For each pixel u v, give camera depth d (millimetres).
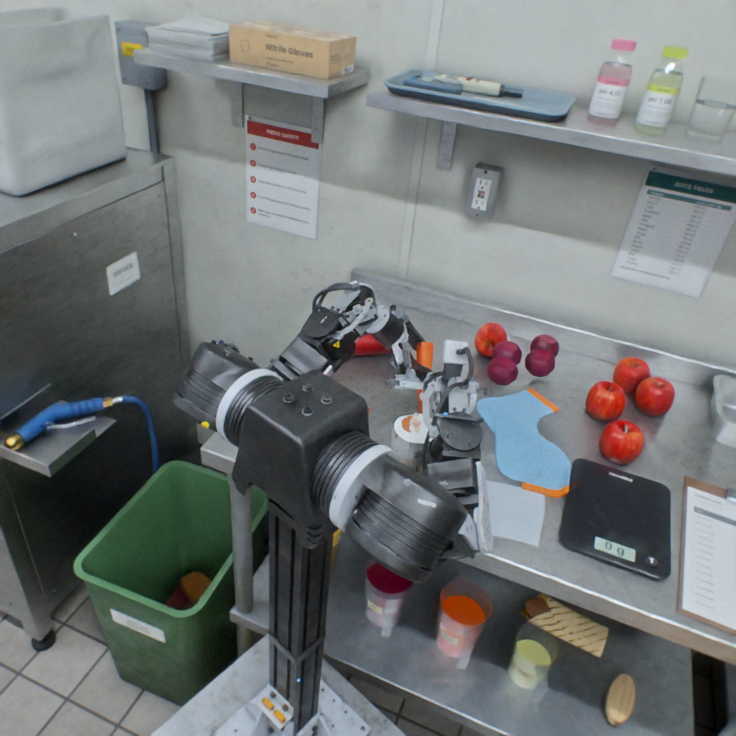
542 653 1331
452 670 1343
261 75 1260
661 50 1173
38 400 1418
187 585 1798
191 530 1810
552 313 1517
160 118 1656
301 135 1528
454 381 953
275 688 1033
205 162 1672
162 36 1327
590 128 1116
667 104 1090
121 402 1474
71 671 1669
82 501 1677
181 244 1763
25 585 1557
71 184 1407
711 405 1330
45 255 1325
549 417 1274
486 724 1257
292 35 1245
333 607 1442
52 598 1674
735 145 1107
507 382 1257
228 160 1643
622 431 1152
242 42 1296
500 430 1214
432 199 1487
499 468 1134
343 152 1511
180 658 1455
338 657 1344
